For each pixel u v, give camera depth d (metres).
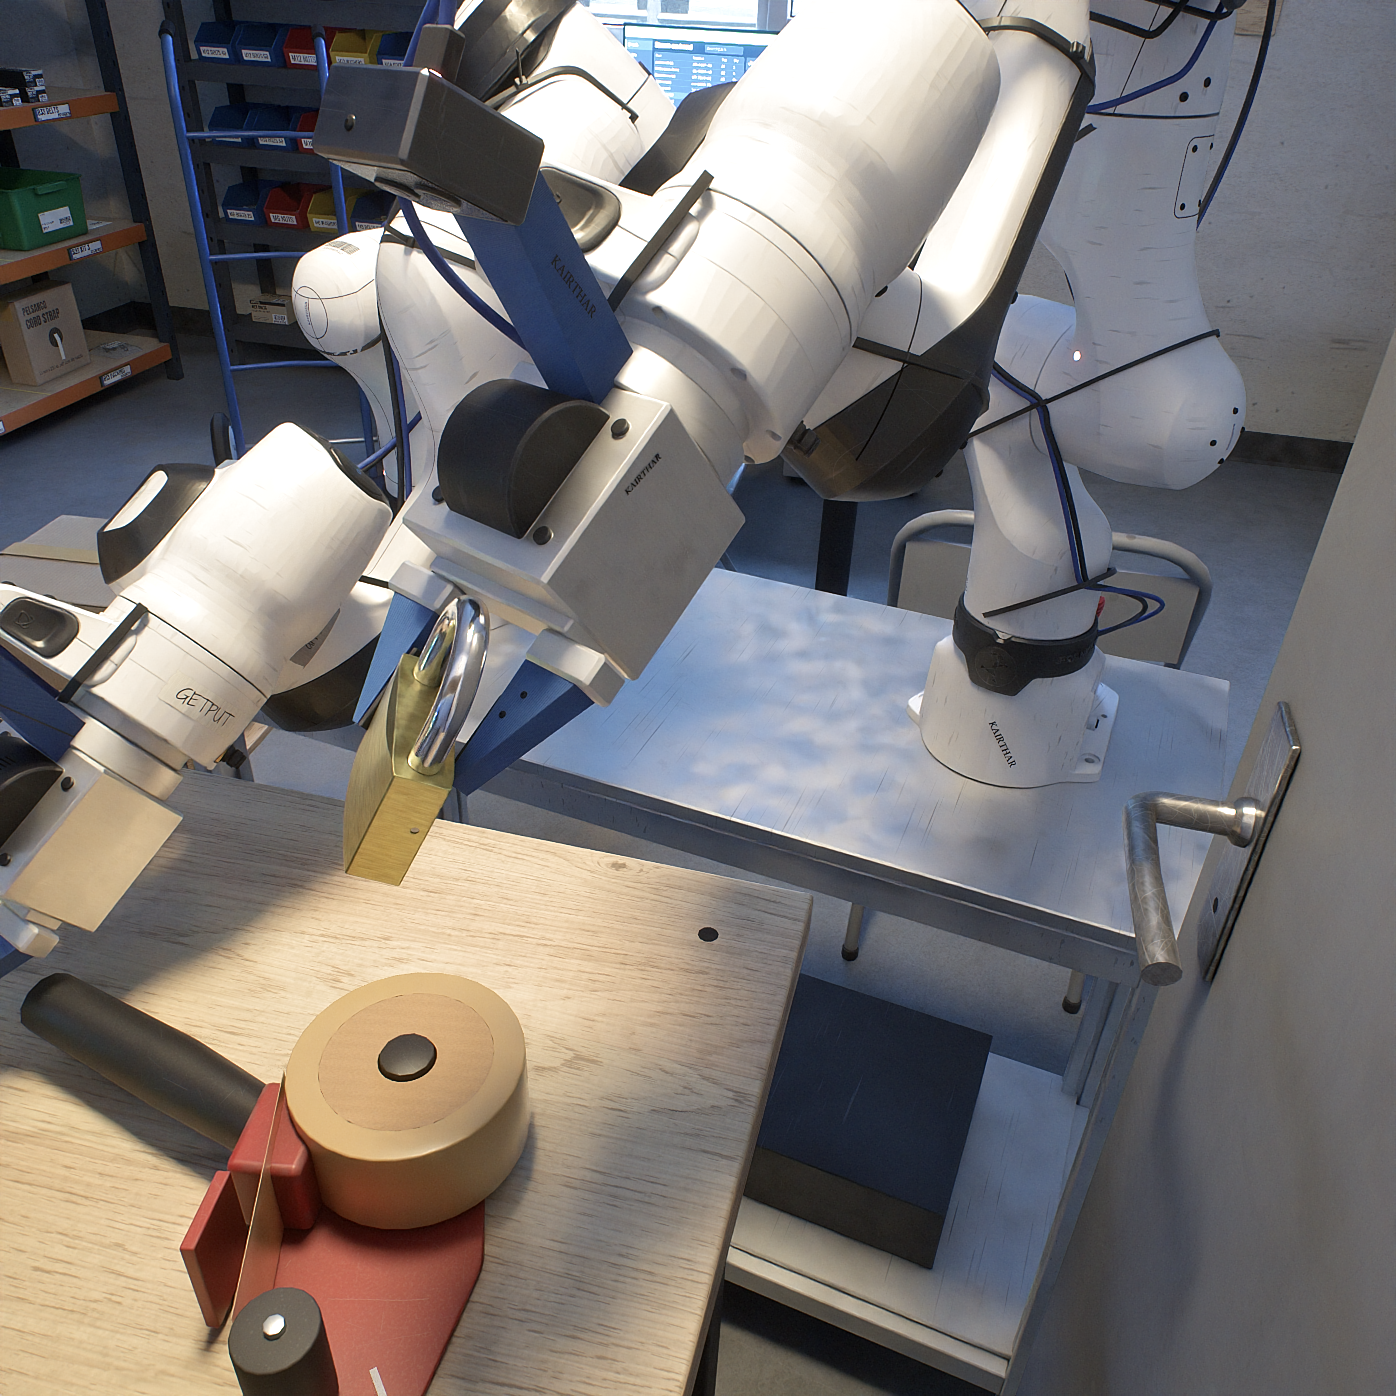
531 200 0.323
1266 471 3.770
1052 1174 1.404
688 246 0.373
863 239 0.396
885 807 0.994
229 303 4.111
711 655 1.193
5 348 3.584
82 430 3.691
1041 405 0.861
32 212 3.450
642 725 1.083
